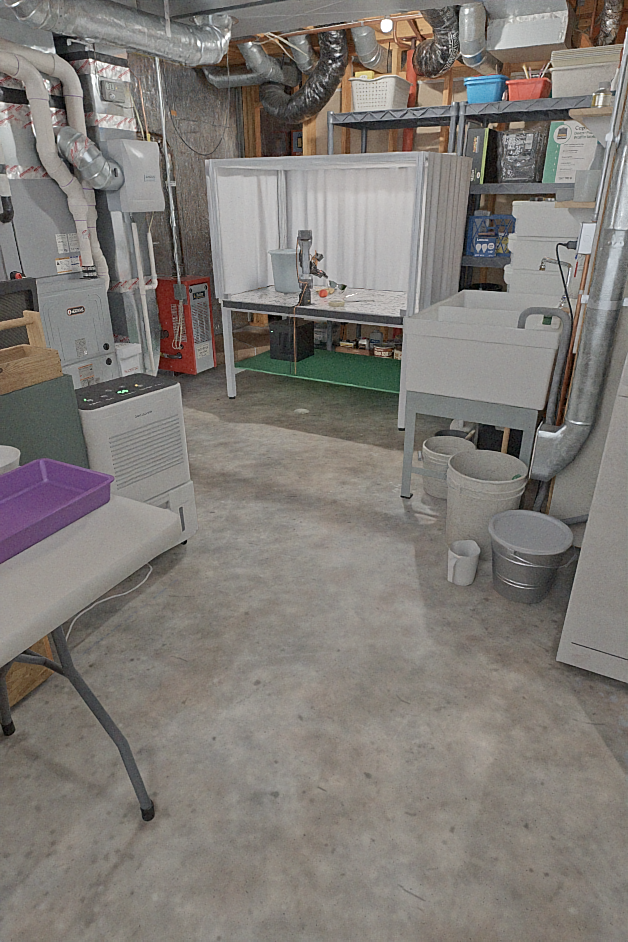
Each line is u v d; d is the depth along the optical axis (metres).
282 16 2.812
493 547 2.108
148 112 4.709
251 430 3.658
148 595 2.166
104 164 3.179
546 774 1.492
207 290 4.537
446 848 1.326
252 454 3.324
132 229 3.590
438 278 3.504
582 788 1.457
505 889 1.248
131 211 3.379
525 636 1.955
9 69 2.791
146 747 1.572
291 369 4.051
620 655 1.695
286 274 4.046
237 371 4.177
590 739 1.587
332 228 4.223
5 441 1.710
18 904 1.227
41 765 1.525
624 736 1.595
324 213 4.210
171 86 4.858
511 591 2.103
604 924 1.187
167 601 2.133
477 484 2.205
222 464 3.204
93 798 1.441
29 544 1.096
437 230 3.346
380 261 4.126
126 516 1.208
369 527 2.594
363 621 2.028
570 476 2.325
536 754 1.546
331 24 3.875
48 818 1.395
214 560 2.369
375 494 2.876
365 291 4.154
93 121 3.273
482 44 3.560
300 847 1.330
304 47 4.212
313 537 2.522
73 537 1.136
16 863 1.302
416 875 1.274
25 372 1.737
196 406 4.075
